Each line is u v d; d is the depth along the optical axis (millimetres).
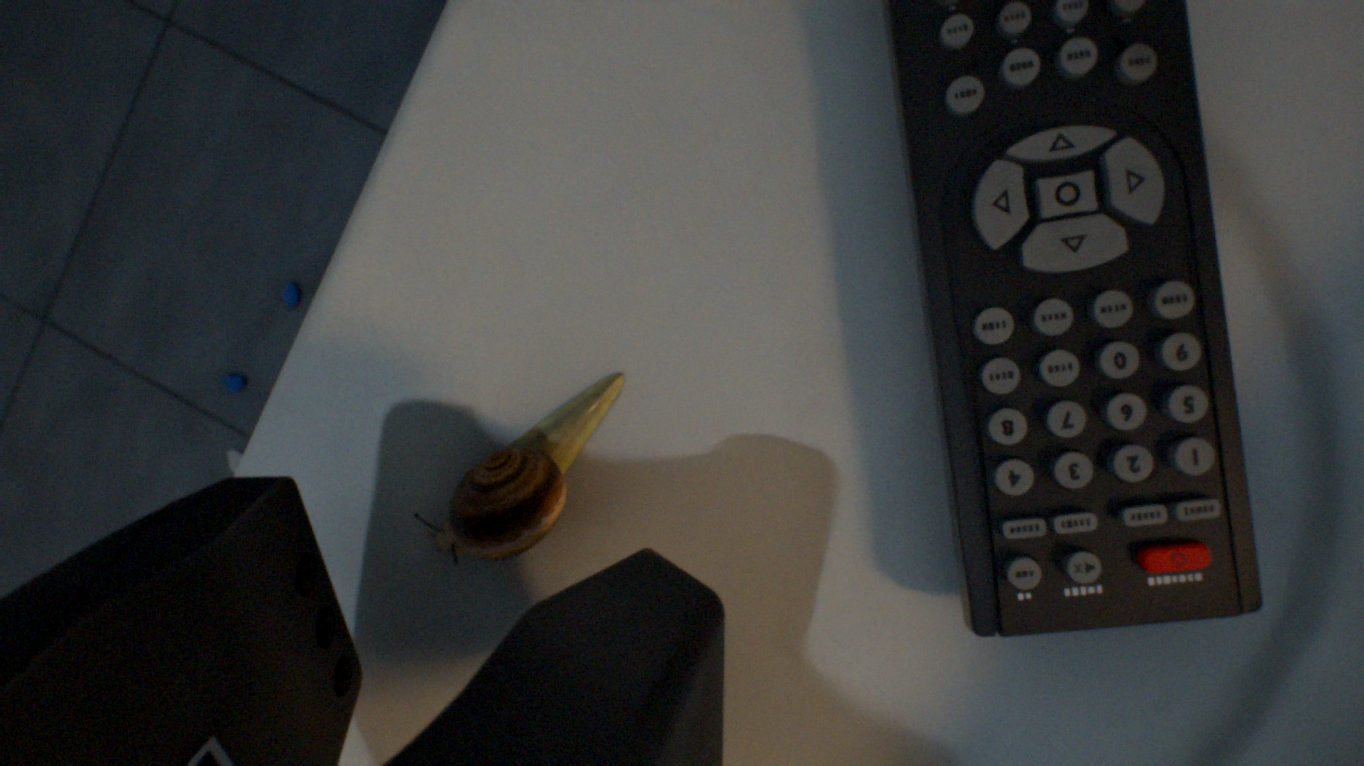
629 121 187
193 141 1009
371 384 200
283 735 153
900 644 184
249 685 143
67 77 1030
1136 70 153
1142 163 153
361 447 201
